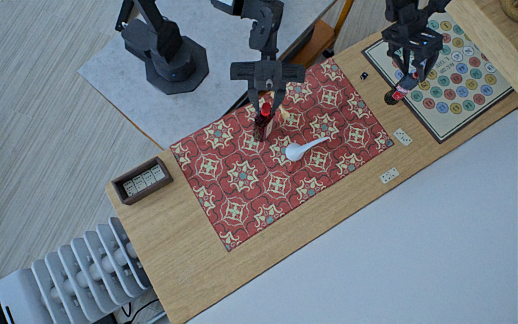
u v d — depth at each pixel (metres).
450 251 0.247
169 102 0.978
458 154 0.699
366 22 1.776
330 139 0.819
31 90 1.659
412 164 0.806
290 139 0.815
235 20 1.051
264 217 0.770
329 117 0.834
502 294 0.161
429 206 0.417
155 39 0.826
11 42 1.726
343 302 0.278
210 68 1.008
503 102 0.850
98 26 1.755
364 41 0.891
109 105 1.642
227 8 0.532
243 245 0.754
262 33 0.564
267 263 0.745
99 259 0.895
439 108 0.837
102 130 1.608
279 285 0.505
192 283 0.733
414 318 0.188
